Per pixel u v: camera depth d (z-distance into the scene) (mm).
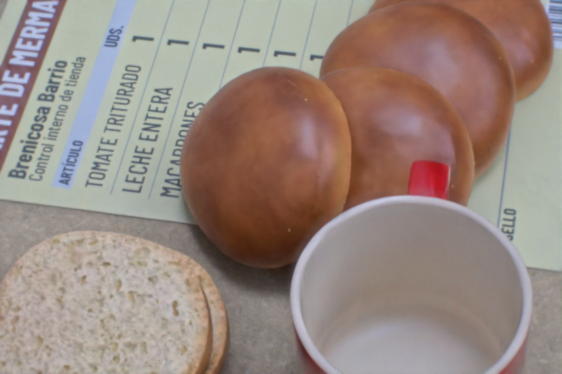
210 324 525
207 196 590
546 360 574
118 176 644
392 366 569
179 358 516
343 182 570
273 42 687
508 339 533
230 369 581
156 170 644
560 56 669
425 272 555
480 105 608
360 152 582
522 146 639
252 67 678
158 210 631
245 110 584
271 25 694
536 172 629
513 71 641
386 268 553
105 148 654
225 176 583
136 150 652
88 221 631
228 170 583
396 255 546
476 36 618
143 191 638
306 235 570
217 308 562
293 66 677
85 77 681
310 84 582
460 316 570
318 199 565
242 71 677
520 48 643
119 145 655
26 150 657
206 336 520
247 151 577
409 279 561
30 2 714
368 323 578
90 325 531
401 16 624
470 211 511
